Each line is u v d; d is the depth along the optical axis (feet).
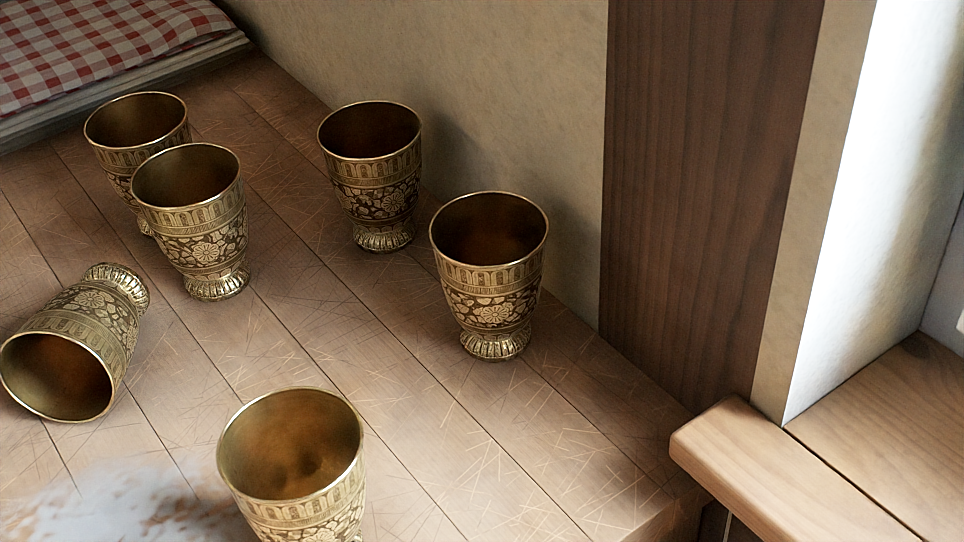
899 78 1.603
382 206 2.663
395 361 2.513
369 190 2.615
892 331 2.185
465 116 2.624
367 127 2.782
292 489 2.118
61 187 3.129
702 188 1.948
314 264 2.800
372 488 2.234
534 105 2.325
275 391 1.978
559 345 2.525
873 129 1.641
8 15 3.694
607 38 1.988
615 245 2.295
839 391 2.141
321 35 3.174
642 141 2.039
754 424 2.088
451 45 2.520
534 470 2.247
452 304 2.379
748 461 2.020
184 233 2.493
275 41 3.536
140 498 2.243
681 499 2.186
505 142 2.512
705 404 2.279
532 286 2.327
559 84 2.203
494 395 2.415
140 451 2.344
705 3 1.722
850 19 1.497
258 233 2.913
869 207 1.787
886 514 1.916
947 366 2.177
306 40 3.295
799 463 2.010
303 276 2.765
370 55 2.940
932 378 2.154
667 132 1.961
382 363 2.511
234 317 2.660
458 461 2.276
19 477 2.307
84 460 2.333
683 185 1.993
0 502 2.258
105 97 3.351
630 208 2.180
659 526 2.192
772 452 2.033
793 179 1.742
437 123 2.776
